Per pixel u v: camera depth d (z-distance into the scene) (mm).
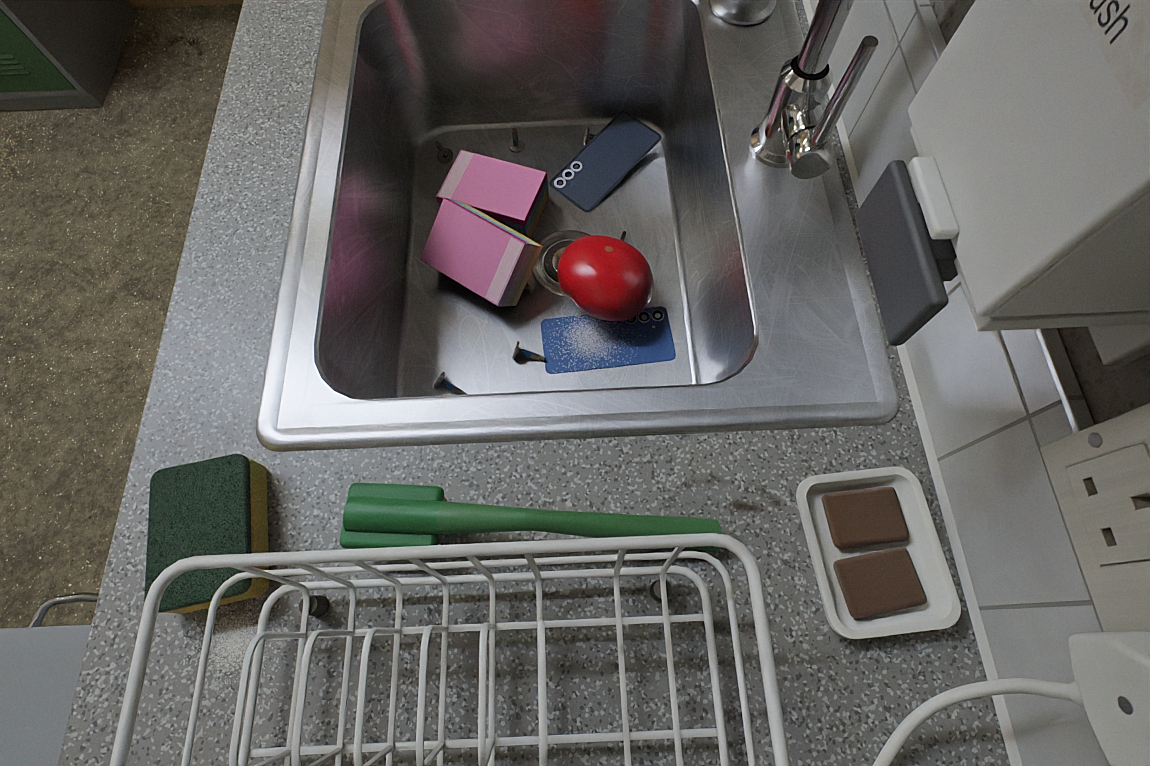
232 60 601
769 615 397
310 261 506
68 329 1516
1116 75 170
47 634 579
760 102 564
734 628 325
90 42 1764
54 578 1286
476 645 393
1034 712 346
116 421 1420
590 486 432
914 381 452
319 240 514
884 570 394
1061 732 327
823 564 395
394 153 693
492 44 687
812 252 501
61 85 1716
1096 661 239
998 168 218
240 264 509
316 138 556
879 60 482
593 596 404
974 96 229
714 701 358
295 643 396
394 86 698
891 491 414
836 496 413
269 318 489
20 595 1274
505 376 651
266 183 541
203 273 506
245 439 450
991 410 371
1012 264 214
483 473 437
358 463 441
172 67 1859
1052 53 192
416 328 675
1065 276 208
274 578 343
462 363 658
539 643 304
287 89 585
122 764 264
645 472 435
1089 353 310
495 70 716
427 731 375
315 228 519
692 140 650
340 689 385
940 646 388
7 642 577
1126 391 290
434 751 327
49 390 1453
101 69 1804
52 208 1661
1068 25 186
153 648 396
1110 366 299
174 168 1707
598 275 611
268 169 547
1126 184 169
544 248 711
